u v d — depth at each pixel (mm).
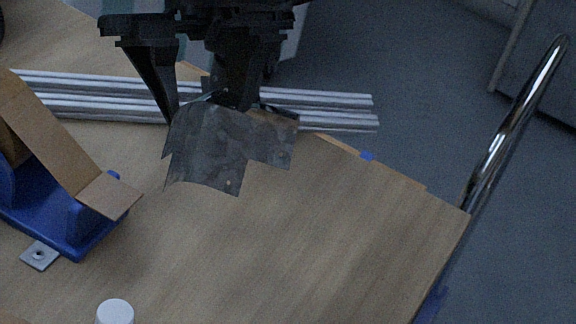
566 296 2305
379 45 2882
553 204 2532
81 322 936
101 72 1204
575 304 2293
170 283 992
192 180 821
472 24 3069
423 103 2725
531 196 2537
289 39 2557
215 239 1047
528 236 2426
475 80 2856
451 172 2540
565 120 2716
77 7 2027
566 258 2398
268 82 2650
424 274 1073
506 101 2813
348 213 1116
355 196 1139
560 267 2371
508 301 2255
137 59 785
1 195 996
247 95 807
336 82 2712
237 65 815
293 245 1064
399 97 2722
